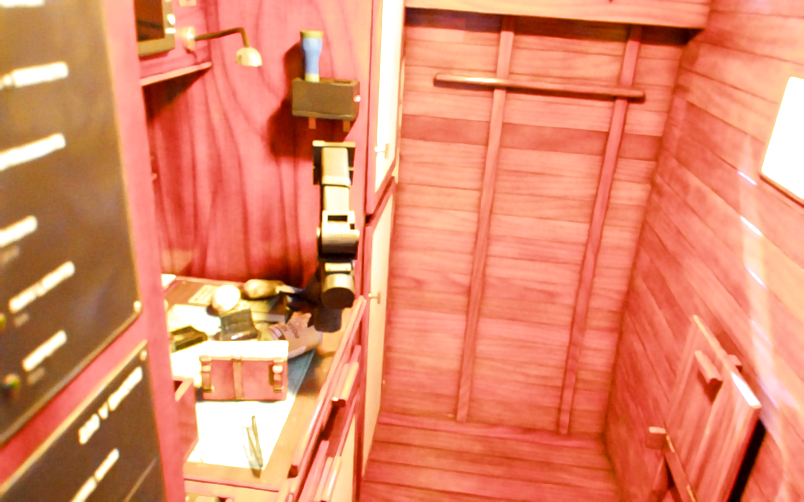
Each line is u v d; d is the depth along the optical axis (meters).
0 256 0.329
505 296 2.430
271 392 1.187
